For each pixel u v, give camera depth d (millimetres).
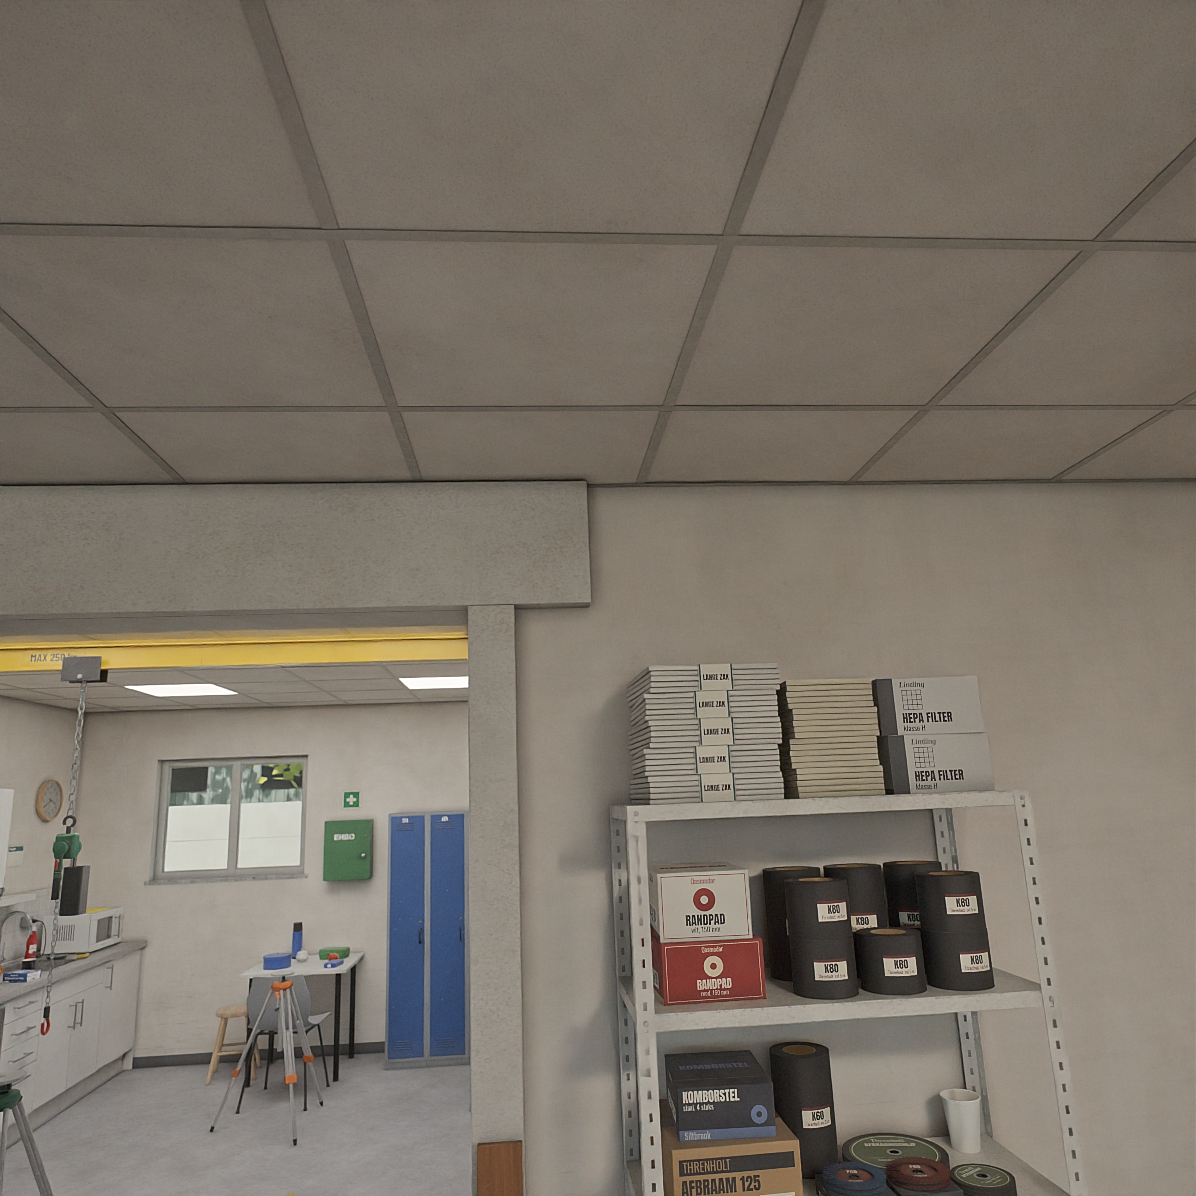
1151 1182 2113
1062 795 2312
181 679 5578
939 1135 2099
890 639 2373
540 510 2314
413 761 7247
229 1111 5553
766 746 1905
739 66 1029
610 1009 2105
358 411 1885
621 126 1112
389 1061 6290
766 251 1387
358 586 2230
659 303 1518
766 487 2445
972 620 2404
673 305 1527
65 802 6800
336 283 1424
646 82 1045
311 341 1597
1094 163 1214
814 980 1810
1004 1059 2151
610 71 1027
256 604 2199
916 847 2251
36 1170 3088
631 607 2336
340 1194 4300
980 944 1845
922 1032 2150
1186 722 2386
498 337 1605
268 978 5685
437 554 2265
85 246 1306
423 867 6608
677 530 2395
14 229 1259
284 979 5454
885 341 1678
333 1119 5336
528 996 2097
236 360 1652
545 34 973
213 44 971
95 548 2199
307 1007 5693
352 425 1958
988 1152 1987
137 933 6788
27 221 1247
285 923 6888
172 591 2190
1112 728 2365
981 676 2369
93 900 6816
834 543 2423
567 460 2212
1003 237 1374
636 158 1170
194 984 6738
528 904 2145
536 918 2139
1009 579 2440
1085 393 1944
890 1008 1770
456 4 932
